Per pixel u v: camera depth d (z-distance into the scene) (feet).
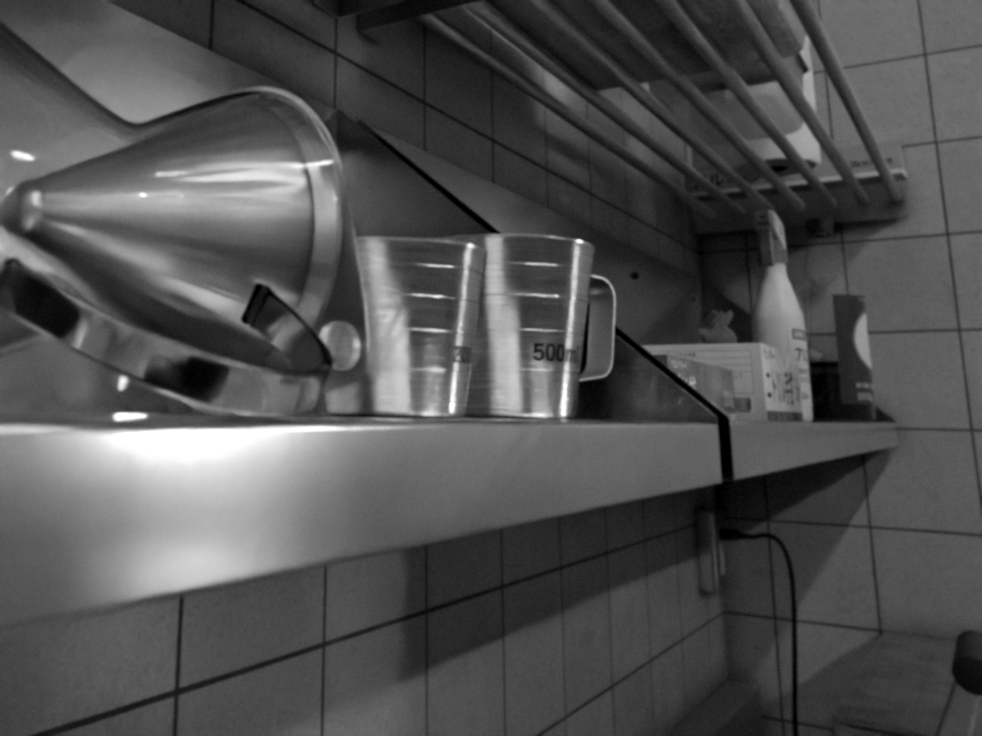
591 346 1.967
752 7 2.799
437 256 1.258
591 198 4.164
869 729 3.213
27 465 0.546
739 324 5.351
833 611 4.898
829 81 5.399
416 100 2.928
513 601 3.095
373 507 0.833
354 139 2.474
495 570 3.015
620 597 3.906
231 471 0.687
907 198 5.007
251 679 2.030
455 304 1.270
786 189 4.835
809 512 5.045
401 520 0.868
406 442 0.890
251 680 2.030
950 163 4.988
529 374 1.640
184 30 2.078
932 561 4.706
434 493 0.923
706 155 4.195
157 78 1.972
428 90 3.002
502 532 3.085
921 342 4.908
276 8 2.371
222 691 1.954
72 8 1.805
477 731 2.808
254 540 0.699
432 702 2.619
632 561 4.072
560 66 3.199
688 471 1.651
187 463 0.651
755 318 3.851
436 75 3.060
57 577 0.554
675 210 5.289
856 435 3.528
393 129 2.790
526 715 3.084
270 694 2.075
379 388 1.238
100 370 1.763
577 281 1.701
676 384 1.908
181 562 0.637
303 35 2.456
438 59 3.084
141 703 1.776
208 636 1.939
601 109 3.582
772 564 5.095
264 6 2.330
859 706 3.393
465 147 3.179
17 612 0.530
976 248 4.852
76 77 1.793
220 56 2.149
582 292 1.717
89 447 0.584
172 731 1.831
